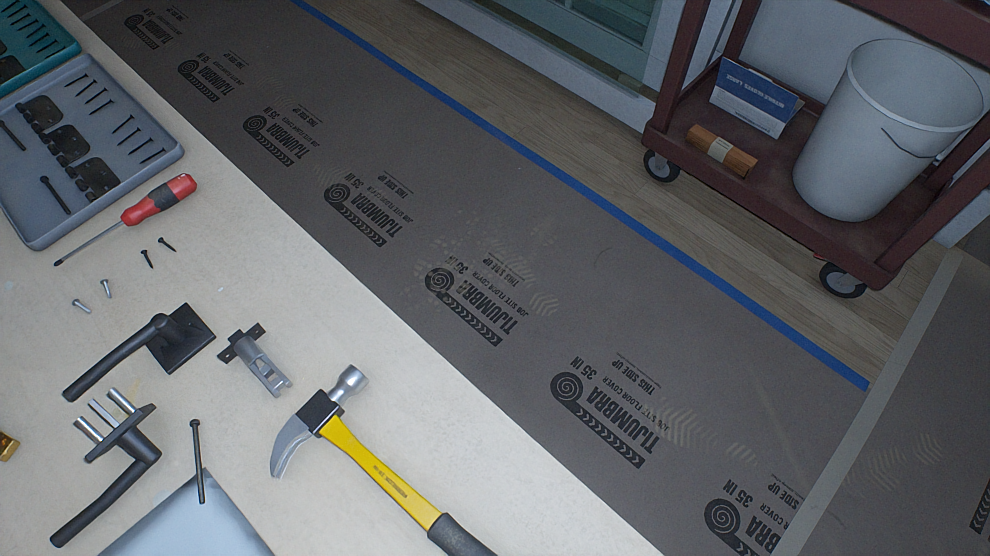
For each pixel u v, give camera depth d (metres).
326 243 1.659
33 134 0.825
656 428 1.368
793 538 1.233
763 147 1.597
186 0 2.316
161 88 2.027
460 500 0.557
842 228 1.449
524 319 1.525
